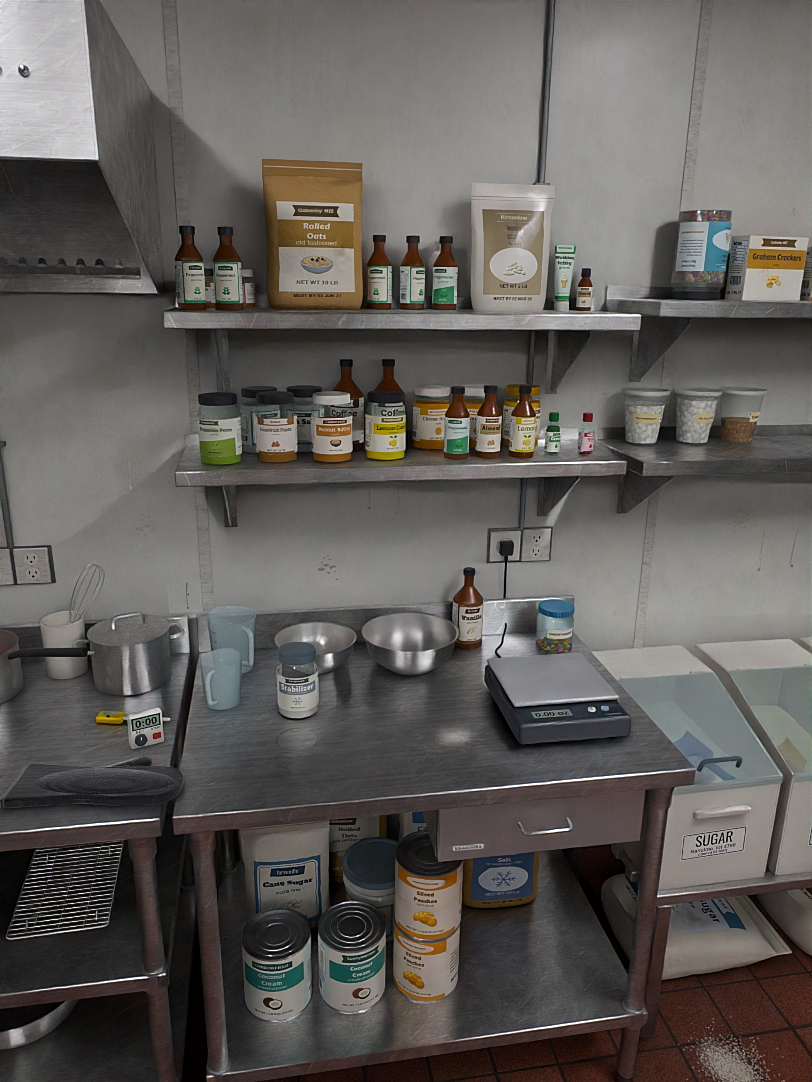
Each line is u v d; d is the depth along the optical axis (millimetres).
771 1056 2037
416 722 1811
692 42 1924
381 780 1598
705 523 2316
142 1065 1774
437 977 1872
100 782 1531
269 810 1511
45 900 1800
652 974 2019
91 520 2019
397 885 1847
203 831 1501
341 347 1997
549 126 1926
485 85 1876
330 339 1987
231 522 2063
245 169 1843
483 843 1658
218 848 2363
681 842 1934
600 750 1712
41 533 2008
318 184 1770
